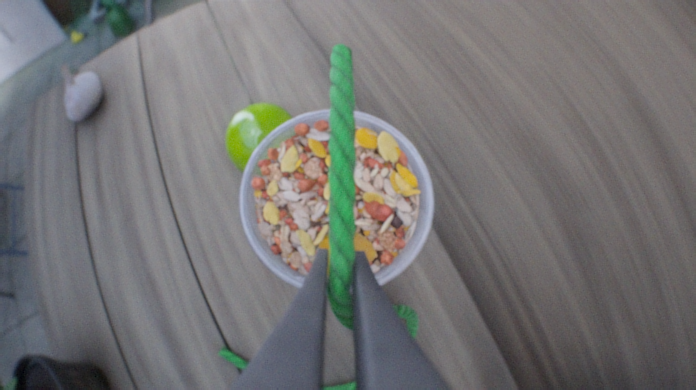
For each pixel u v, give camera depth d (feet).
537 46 0.306
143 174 0.883
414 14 0.495
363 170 0.507
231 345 0.746
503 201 0.521
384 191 0.505
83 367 0.601
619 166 0.267
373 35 0.667
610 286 0.331
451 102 0.537
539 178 0.411
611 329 0.343
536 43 0.305
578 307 0.411
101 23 4.815
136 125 0.939
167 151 0.912
